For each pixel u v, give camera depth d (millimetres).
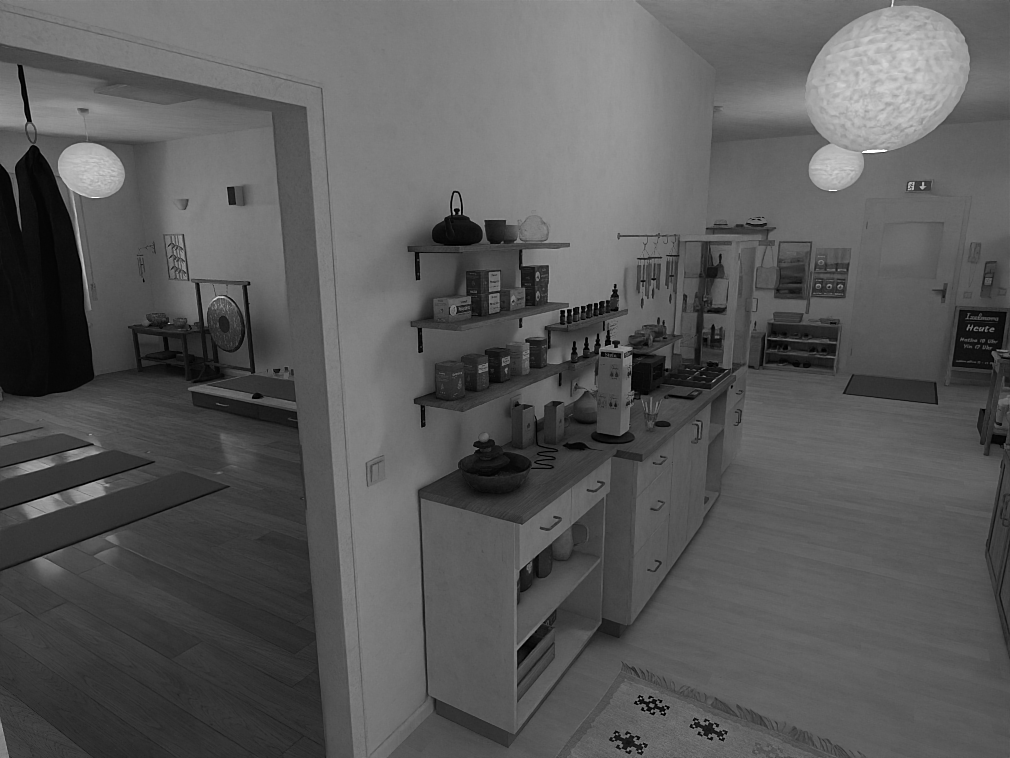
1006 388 7169
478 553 2126
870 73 2267
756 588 3272
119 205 8420
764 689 2549
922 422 6098
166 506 4299
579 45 2853
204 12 1376
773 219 8351
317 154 1661
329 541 1917
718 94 5579
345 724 2062
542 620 2314
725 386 3786
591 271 3249
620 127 3348
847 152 5807
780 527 3947
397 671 2245
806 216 8144
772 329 8606
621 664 2702
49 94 5416
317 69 1648
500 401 2630
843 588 3267
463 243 2019
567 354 3123
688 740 2290
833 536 3826
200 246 8153
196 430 5990
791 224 8252
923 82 2226
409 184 2000
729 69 4727
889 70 2237
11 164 7353
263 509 4253
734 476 4777
